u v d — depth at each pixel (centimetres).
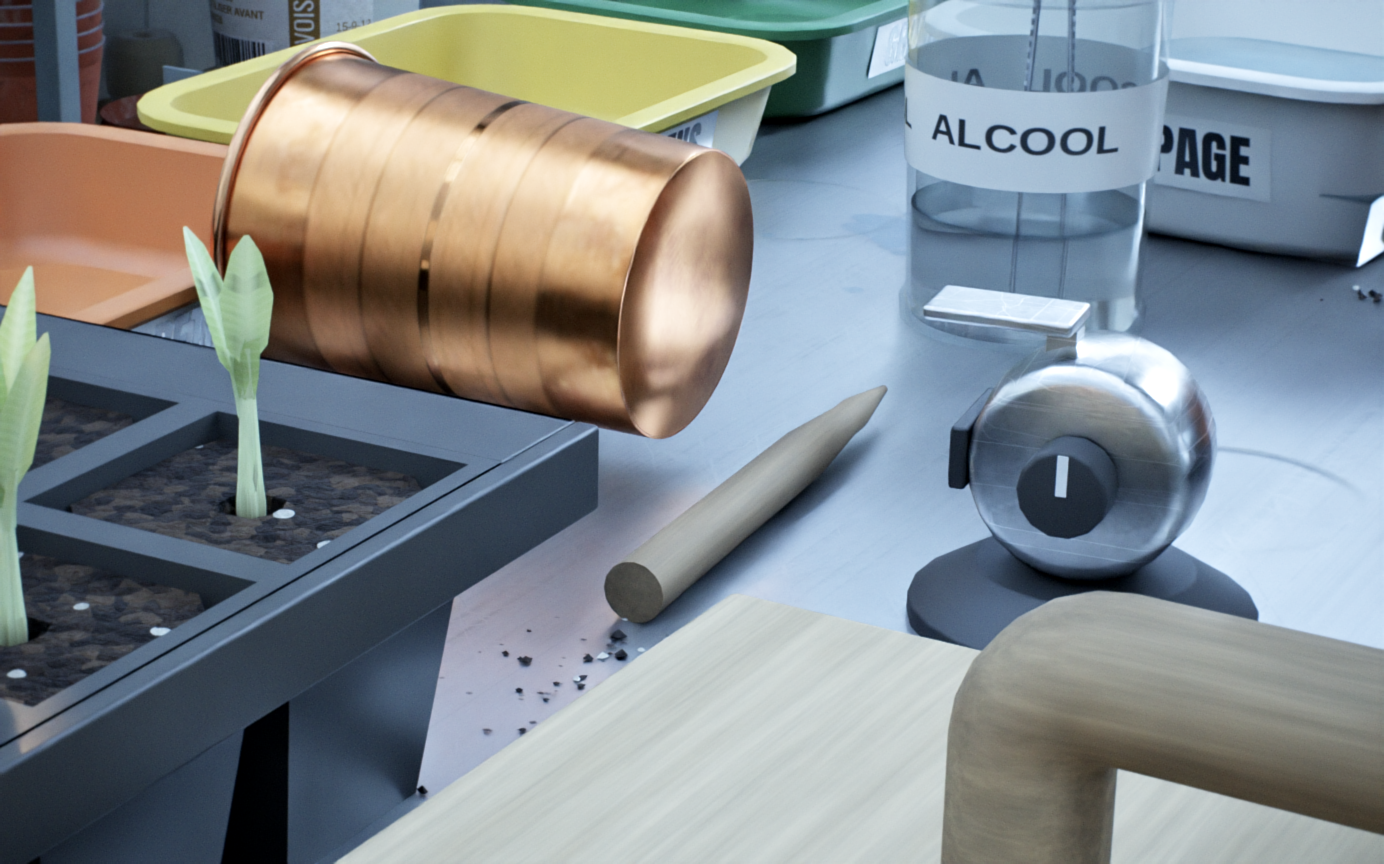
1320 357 76.4
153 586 46.2
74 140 80.9
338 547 46.8
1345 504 66.5
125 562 46.5
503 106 66.5
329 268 65.8
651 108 84.8
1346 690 34.9
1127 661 36.0
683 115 85.1
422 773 52.8
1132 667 36.0
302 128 66.5
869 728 46.1
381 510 49.4
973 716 37.3
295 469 51.1
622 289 63.1
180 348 55.9
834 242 85.3
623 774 44.4
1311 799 35.2
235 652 43.6
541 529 51.2
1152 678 35.8
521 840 42.4
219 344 48.5
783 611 50.4
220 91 87.0
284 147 66.4
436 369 66.2
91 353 55.5
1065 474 56.5
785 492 64.4
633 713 46.5
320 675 45.7
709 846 42.4
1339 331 78.5
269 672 44.5
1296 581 62.2
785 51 92.2
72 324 57.1
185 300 67.9
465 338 65.1
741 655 48.6
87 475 49.7
